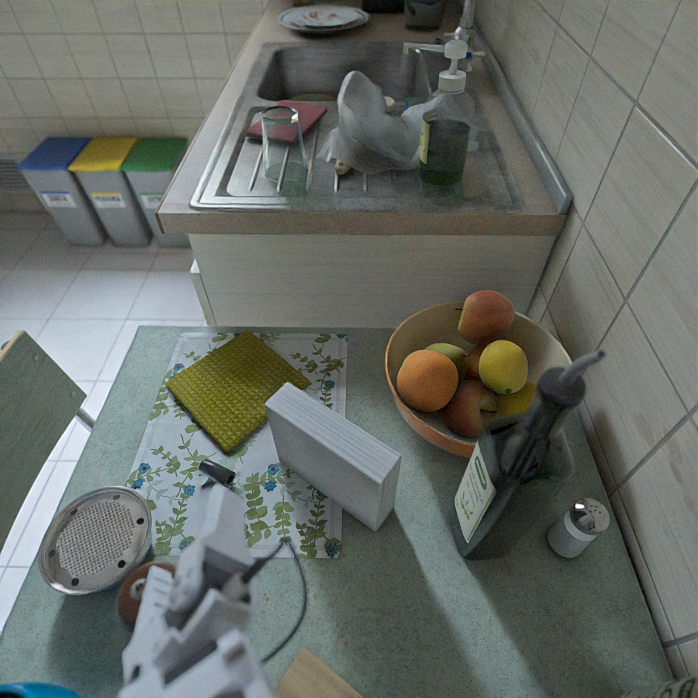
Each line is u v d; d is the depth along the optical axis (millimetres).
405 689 420
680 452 428
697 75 411
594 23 594
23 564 1203
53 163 1823
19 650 442
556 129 706
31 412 649
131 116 1946
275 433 511
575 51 646
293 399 480
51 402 680
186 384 637
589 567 487
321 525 517
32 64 1804
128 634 450
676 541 432
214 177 732
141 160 1834
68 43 1748
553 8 721
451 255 717
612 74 550
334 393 638
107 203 1928
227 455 576
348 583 479
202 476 554
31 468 650
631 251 508
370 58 1179
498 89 951
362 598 469
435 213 664
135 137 1971
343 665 432
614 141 544
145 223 2068
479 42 1108
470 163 761
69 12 1674
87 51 1767
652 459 468
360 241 701
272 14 1372
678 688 323
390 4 1350
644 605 464
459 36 974
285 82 1209
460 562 491
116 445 587
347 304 800
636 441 495
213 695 198
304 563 492
